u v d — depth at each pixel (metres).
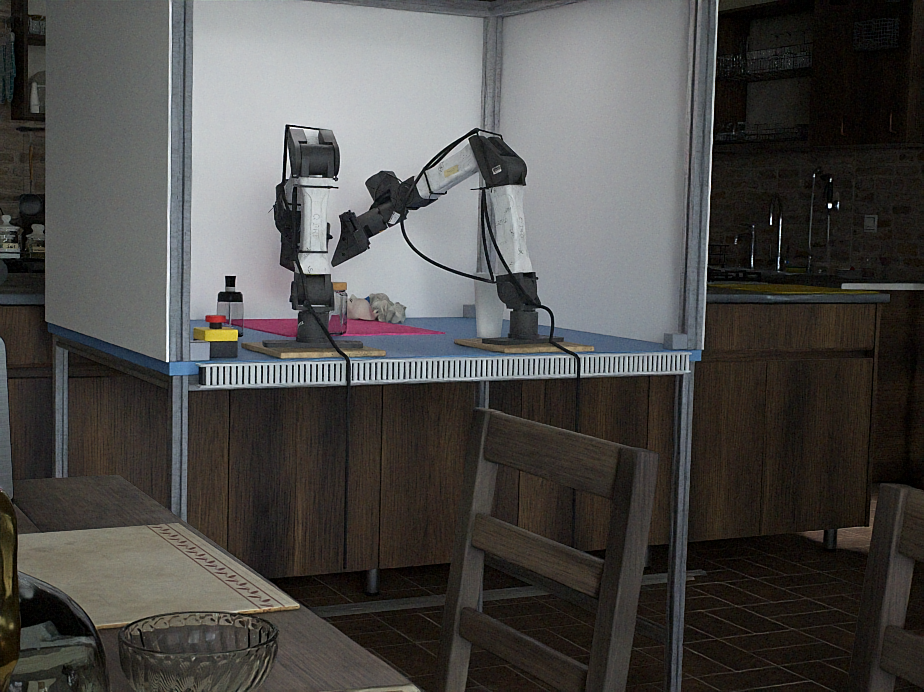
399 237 4.088
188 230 2.785
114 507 1.987
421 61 4.070
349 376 2.899
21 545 1.730
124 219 3.018
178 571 1.628
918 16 6.574
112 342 3.116
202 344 2.820
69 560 1.664
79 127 3.325
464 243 4.184
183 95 2.764
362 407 4.379
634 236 3.592
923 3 6.579
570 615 4.377
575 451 1.796
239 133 3.848
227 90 3.822
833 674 3.875
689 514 4.932
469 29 4.129
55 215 3.542
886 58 6.709
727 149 7.813
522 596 4.574
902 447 6.793
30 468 3.972
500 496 4.610
